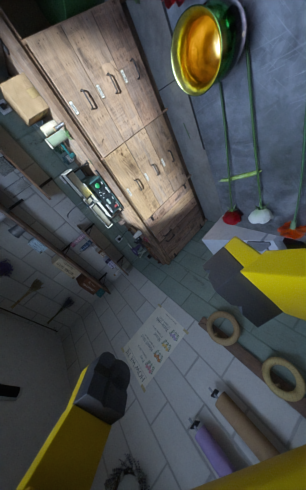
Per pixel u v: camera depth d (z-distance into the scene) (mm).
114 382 70
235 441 985
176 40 284
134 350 1628
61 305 2118
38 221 1719
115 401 64
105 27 1104
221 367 1239
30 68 963
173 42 287
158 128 1526
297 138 341
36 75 985
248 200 537
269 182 447
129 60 1238
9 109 1365
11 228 1499
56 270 1960
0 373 1281
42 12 1255
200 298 1673
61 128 1290
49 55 992
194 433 1082
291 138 348
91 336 1995
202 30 307
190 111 1416
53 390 1517
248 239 753
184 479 979
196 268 1936
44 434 1188
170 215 1918
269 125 358
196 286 1782
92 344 1913
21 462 983
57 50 1006
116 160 1392
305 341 1124
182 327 1559
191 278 1879
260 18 267
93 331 2031
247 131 396
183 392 1246
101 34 1103
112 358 75
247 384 1118
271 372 1084
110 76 1165
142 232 1863
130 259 2536
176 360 1408
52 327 2131
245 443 963
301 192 409
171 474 1014
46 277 1918
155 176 1654
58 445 55
